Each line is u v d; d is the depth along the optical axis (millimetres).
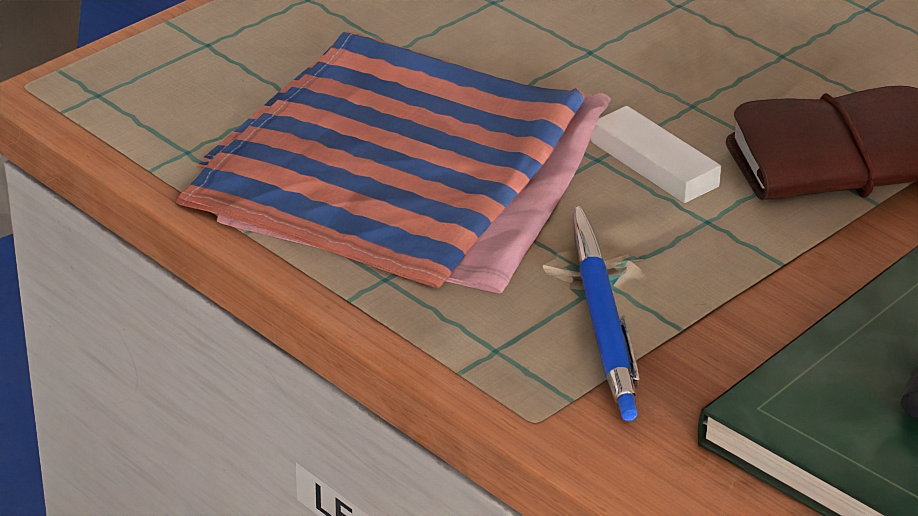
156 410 1107
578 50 1139
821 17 1168
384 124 1068
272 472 1050
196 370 1062
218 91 1104
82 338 1132
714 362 949
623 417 912
